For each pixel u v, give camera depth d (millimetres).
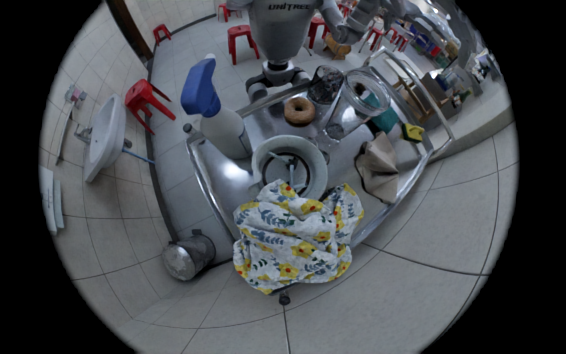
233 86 1441
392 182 337
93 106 388
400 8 58
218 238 1034
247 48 1665
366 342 59
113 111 384
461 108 477
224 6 1636
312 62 1612
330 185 341
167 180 1135
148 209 819
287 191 255
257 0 218
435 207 239
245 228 226
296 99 372
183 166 1180
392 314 87
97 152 385
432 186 326
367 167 349
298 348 100
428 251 151
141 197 795
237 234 302
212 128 201
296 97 374
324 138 374
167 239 851
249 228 227
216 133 212
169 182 1132
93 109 392
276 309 252
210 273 753
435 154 349
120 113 458
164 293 455
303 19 301
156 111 1340
